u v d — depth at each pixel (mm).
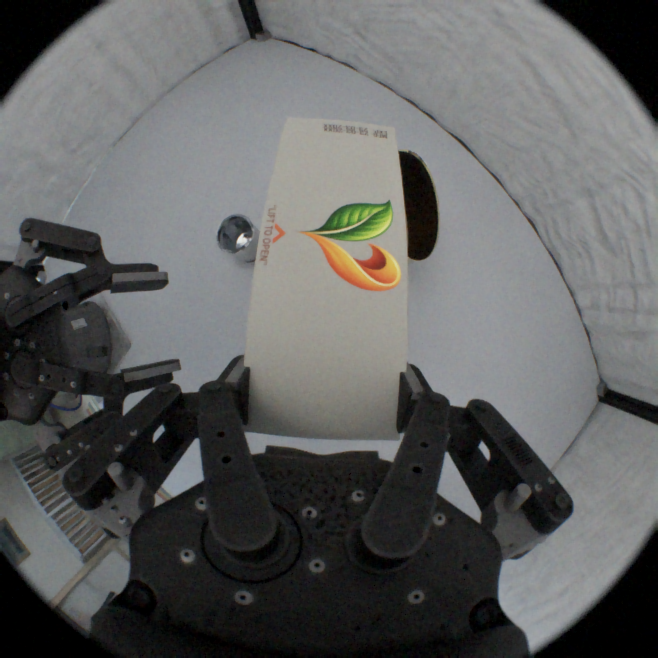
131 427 57
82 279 88
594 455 375
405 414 93
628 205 153
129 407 546
